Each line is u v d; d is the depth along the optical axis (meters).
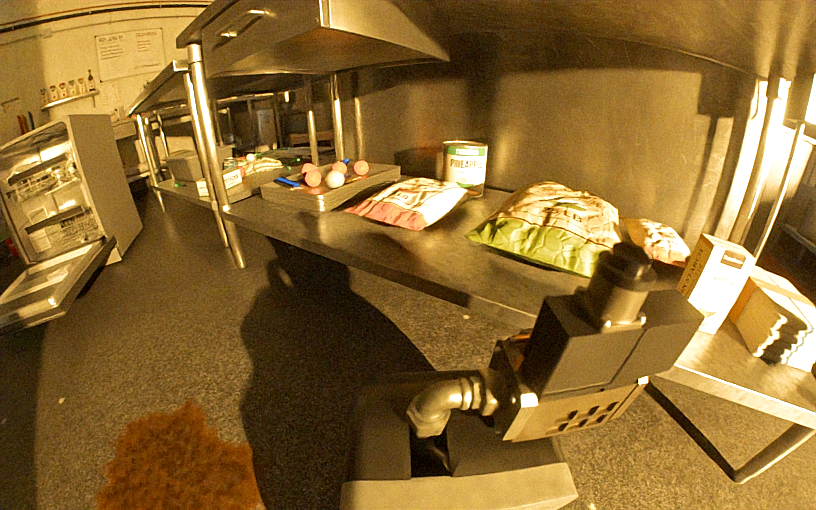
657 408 0.454
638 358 0.169
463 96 0.974
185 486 0.394
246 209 0.947
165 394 0.577
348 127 1.364
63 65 1.650
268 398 0.592
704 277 0.297
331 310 0.863
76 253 0.970
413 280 0.548
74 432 0.428
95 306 0.887
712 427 0.356
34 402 0.458
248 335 0.772
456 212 0.820
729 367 0.249
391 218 0.666
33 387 0.500
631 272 0.139
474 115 0.987
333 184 0.885
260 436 0.509
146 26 2.247
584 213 0.504
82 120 0.879
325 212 0.853
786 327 0.190
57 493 0.286
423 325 0.790
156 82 0.911
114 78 2.234
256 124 3.509
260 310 0.870
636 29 0.439
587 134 0.774
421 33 0.593
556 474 0.213
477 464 0.235
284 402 0.585
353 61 0.796
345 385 0.626
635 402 0.486
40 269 0.869
